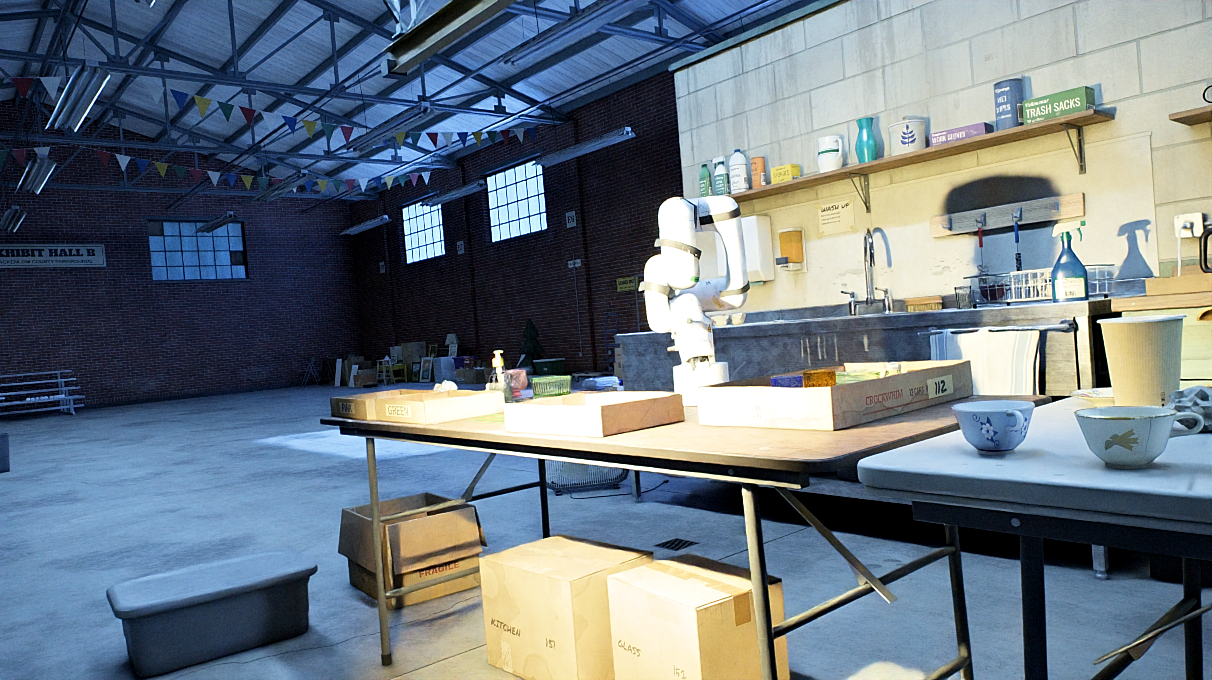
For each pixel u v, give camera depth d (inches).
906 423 54.07
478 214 752.93
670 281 71.84
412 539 116.33
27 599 136.37
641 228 587.41
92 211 799.48
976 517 38.63
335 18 525.55
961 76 137.80
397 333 898.59
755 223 167.07
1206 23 111.64
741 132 174.56
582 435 61.18
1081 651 83.90
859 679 81.76
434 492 202.61
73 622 121.75
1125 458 35.05
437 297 823.83
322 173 878.25
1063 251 107.02
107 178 808.76
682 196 554.16
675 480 192.28
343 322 956.65
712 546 133.93
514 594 88.54
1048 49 127.11
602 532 149.10
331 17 523.10
